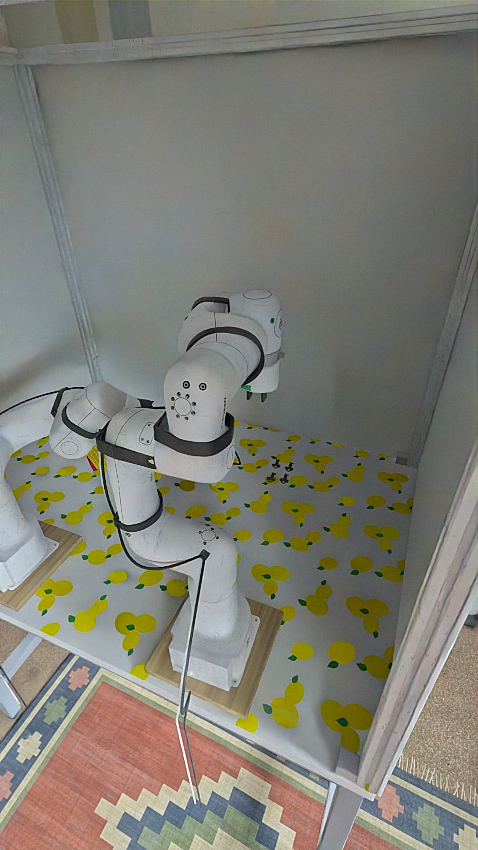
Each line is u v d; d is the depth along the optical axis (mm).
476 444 300
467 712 1473
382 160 876
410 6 1143
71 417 751
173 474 534
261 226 1040
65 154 1142
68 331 1382
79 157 1131
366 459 1233
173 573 931
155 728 1442
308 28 792
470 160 823
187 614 757
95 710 1489
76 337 1420
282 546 985
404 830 1233
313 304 1092
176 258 1175
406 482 1153
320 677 754
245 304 633
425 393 1071
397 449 1222
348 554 965
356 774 623
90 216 1211
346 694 732
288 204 990
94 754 1388
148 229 1162
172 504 1100
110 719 1466
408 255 949
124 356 1447
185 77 937
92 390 745
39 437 914
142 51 917
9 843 1227
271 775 1335
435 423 971
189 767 1355
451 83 778
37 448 1301
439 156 838
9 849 1217
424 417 1112
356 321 1072
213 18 1324
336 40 785
